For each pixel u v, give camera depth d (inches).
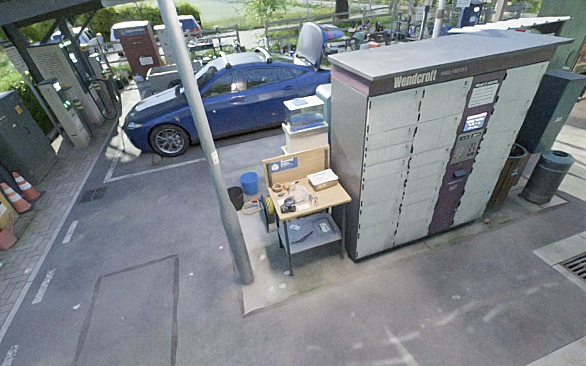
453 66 77.70
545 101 122.12
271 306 106.32
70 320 108.38
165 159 208.56
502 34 94.56
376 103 76.47
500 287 105.09
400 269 114.98
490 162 107.66
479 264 113.88
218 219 149.16
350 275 114.60
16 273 130.00
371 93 74.13
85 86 249.96
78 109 236.76
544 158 127.80
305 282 113.64
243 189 169.51
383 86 74.12
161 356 94.83
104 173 198.95
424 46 89.27
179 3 800.83
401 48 89.47
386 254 121.70
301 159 107.28
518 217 132.94
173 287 116.77
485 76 83.51
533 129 129.61
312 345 93.77
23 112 196.51
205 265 124.81
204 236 139.65
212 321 103.41
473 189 114.10
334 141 105.13
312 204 99.20
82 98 256.54
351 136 90.26
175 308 108.88
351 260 120.62
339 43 503.47
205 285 116.32
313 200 100.96
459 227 130.91
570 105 120.98
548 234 123.38
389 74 69.34
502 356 86.66
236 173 184.81
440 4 103.82
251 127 218.48
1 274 130.21
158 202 165.78
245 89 204.43
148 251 134.48
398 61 77.42
